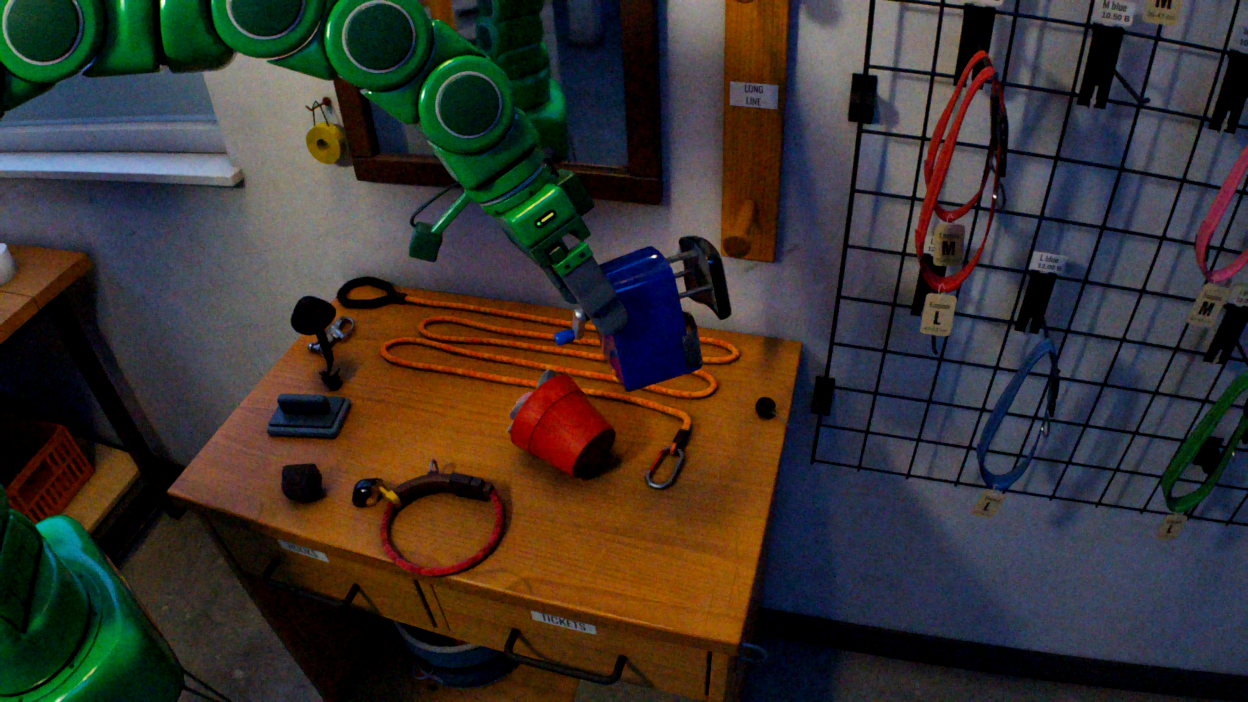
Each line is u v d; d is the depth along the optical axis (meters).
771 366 1.060
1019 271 0.881
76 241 1.452
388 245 1.210
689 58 0.888
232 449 0.978
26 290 1.335
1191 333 0.906
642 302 0.672
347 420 1.014
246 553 0.994
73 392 1.883
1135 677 1.383
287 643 1.176
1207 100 0.687
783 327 1.100
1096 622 1.317
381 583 0.916
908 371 1.086
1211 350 0.855
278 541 0.933
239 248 1.315
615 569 0.821
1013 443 1.111
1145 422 1.014
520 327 1.151
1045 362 1.007
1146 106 0.711
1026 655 1.424
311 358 1.119
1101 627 1.323
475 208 1.117
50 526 0.847
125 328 1.596
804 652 1.574
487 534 0.863
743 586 0.796
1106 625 1.315
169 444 1.873
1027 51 0.764
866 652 1.554
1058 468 1.115
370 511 0.893
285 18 0.474
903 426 1.152
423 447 0.971
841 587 1.445
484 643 0.946
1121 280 0.895
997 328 0.997
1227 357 0.853
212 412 1.698
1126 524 1.145
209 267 1.372
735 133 0.915
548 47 0.914
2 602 0.624
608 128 0.965
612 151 0.984
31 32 0.406
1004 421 1.090
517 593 0.802
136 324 1.571
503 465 0.943
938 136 0.735
